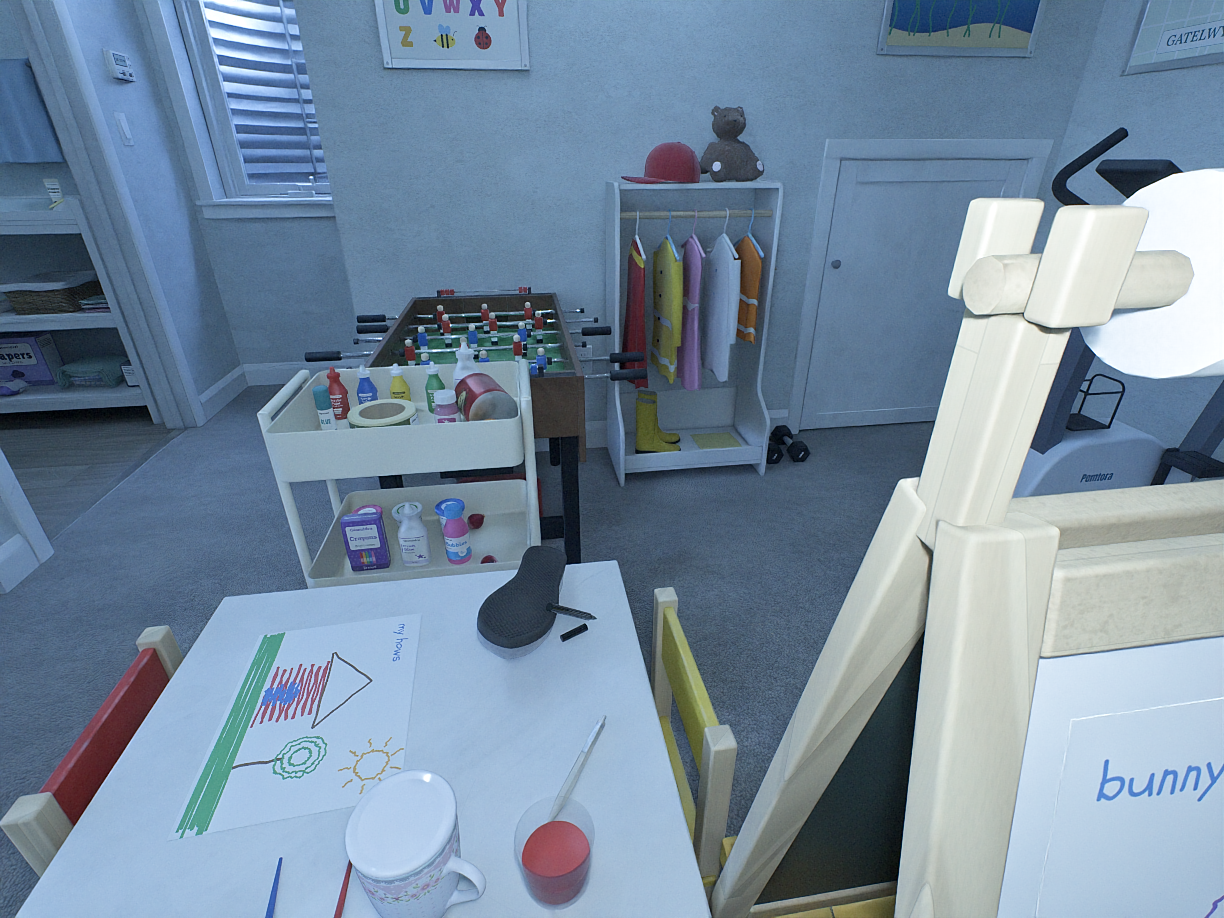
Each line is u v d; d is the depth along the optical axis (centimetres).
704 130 201.2
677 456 216.8
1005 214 17.4
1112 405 209.0
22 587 167.7
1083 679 21.5
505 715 69.2
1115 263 15.0
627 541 186.6
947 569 19.9
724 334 203.3
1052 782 22.5
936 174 219.3
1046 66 208.2
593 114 194.2
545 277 215.1
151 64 253.0
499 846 56.0
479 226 204.2
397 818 47.2
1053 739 22.0
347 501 123.5
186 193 273.0
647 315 227.0
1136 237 14.8
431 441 90.9
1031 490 146.8
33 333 274.6
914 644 27.1
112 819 58.5
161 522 197.6
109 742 68.4
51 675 138.9
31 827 57.0
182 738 66.6
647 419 218.7
